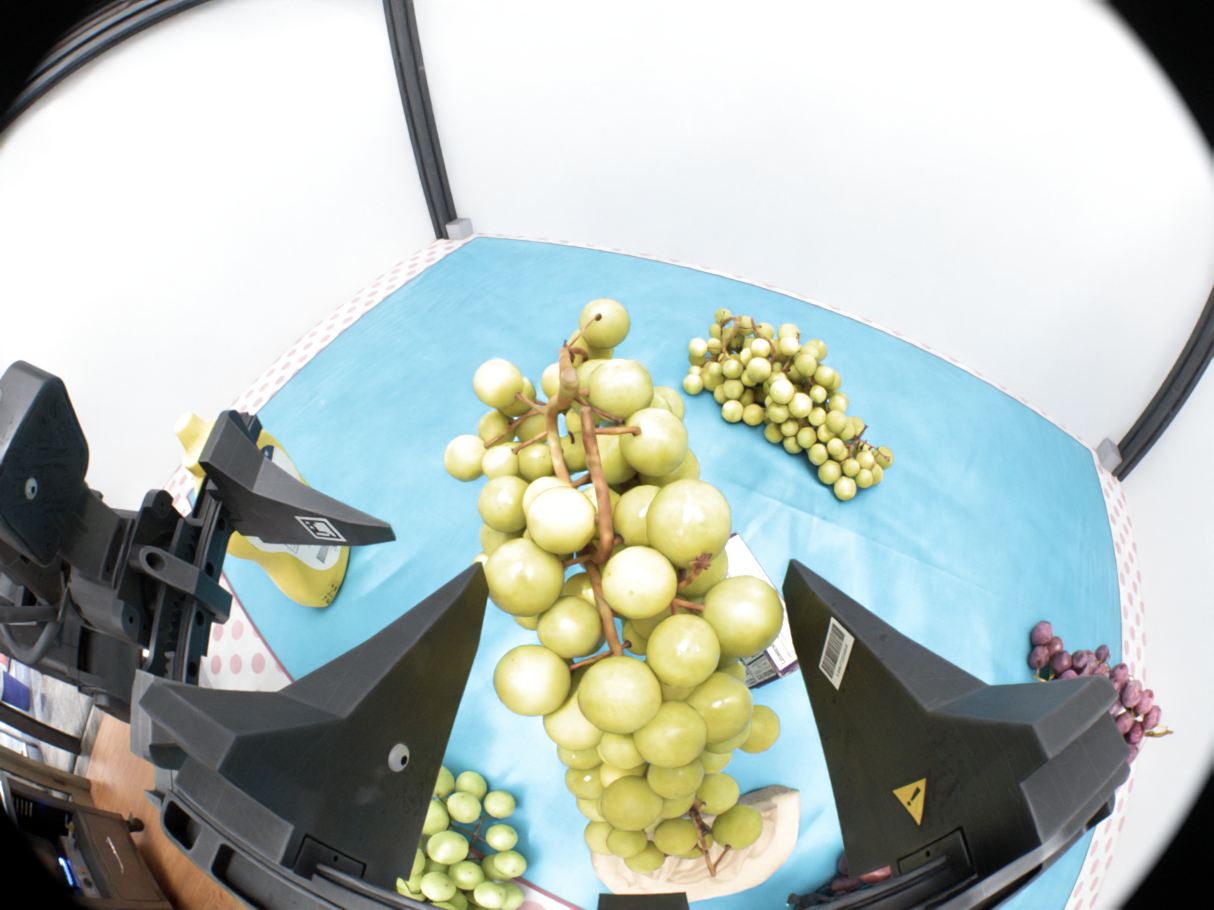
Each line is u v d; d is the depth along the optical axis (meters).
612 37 0.337
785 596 0.096
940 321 0.412
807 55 0.258
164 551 0.080
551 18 0.332
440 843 0.140
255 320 0.474
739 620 0.088
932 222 0.328
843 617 0.069
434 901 0.120
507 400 0.150
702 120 0.395
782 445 0.360
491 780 0.210
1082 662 0.135
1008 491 0.299
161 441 0.372
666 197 0.513
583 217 0.605
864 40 0.203
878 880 0.113
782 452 0.355
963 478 0.317
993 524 0.280
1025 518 0.276
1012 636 0.211
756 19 0.247
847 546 0.293
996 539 0.270
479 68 0.433
